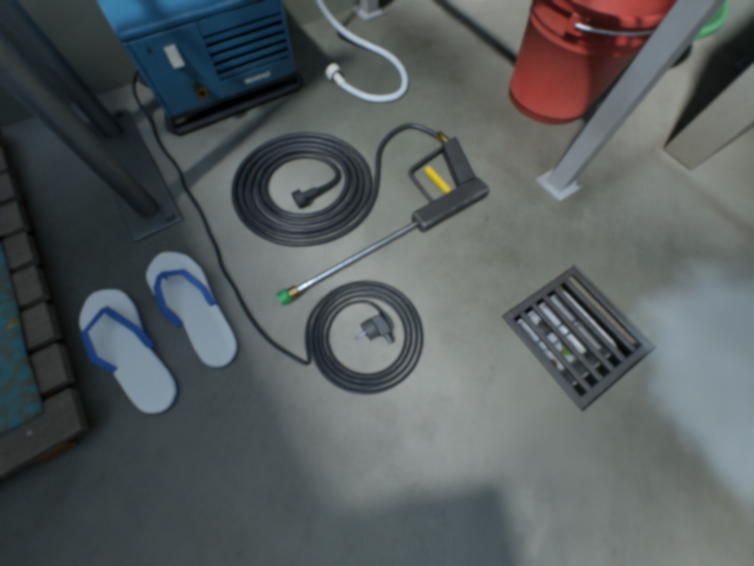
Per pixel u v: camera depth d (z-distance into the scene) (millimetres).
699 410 549
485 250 663
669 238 688
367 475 496
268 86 845
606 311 634
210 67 680
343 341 579
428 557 458
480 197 693
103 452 499
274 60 743
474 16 1000
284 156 750
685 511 489
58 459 493
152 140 758
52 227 656
